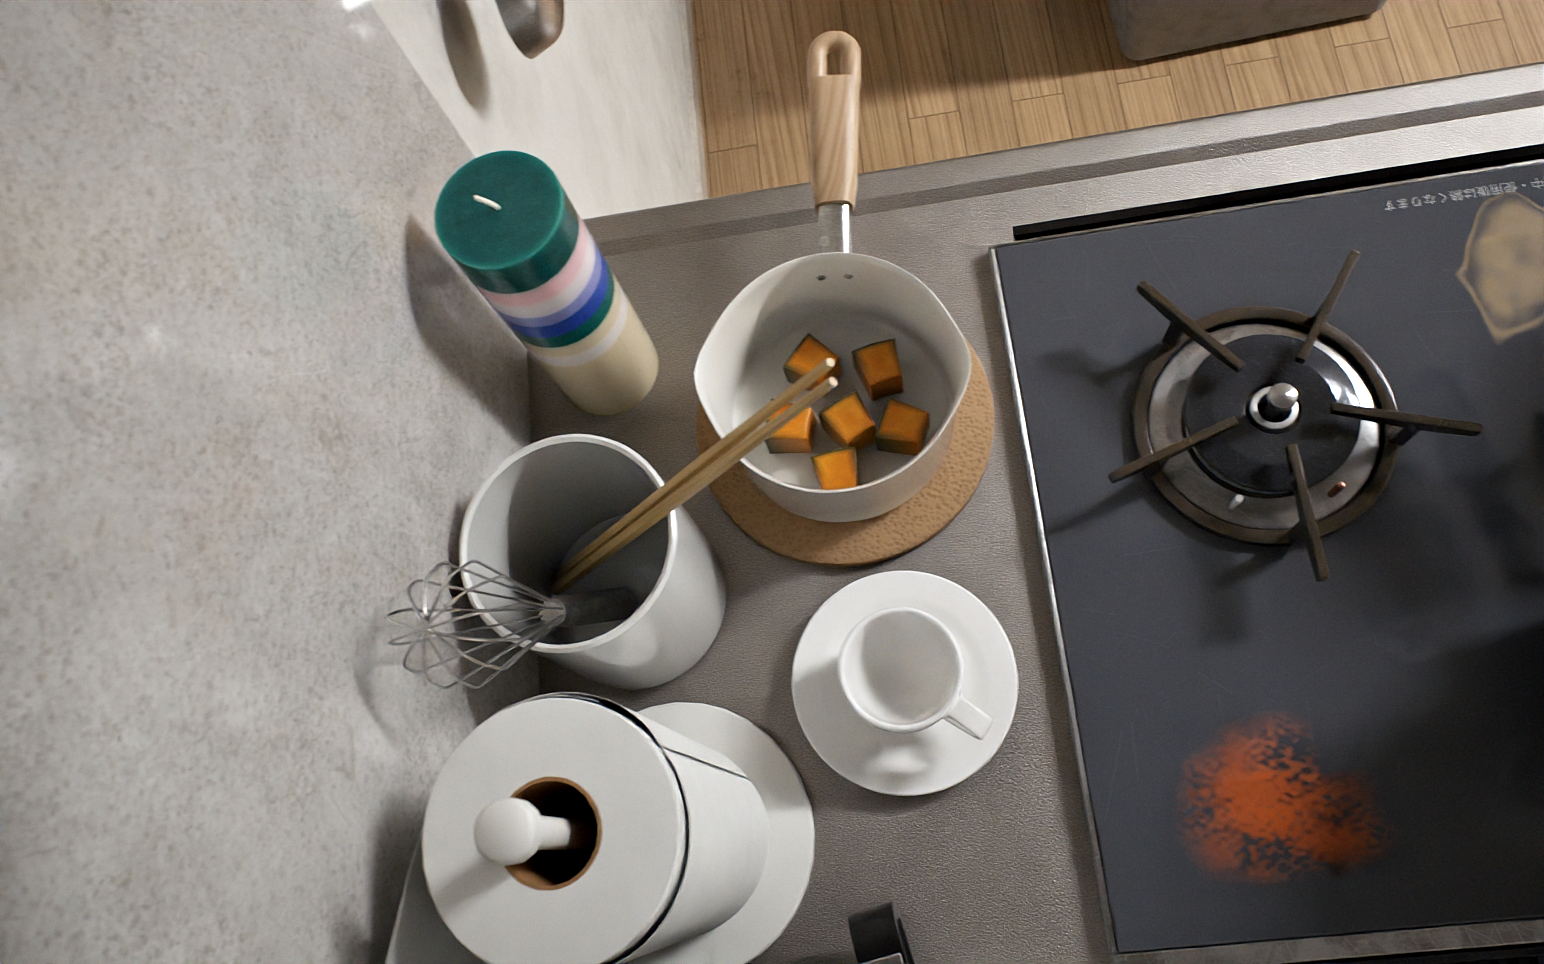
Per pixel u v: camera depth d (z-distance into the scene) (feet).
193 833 1.173
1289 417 2.100
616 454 1.954
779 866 2.108
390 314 1.823
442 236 1.859
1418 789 1.980
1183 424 2.222
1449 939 1.910
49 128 1.101
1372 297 2.238
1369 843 1.968
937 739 2.129
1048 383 2.285
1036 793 2.103
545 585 2.287
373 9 1.919
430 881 1.446
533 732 1.481
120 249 1.182
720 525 2.339
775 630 2.260
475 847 1.450
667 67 5.195
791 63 5.929
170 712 1.162
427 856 1.456
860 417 2.228
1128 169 2.428
